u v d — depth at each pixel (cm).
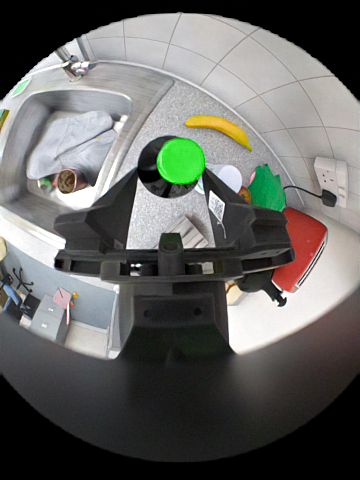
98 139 27.5
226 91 14.2
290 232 31.3
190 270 6.3
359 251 13.1
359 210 9.7
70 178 30.0
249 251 5.8
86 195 35.7
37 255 23.2
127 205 9.6
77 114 20.6
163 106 17.6
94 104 16.8
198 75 11.8
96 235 6.0
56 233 23.9
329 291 22.2
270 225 5.9
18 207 17.7
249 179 29.4
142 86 13.6
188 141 6.3
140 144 20.8
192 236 28.2
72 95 10.2
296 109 8.1
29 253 21.8
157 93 15.4
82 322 169.0
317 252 23.4
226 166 17.5
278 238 5.6
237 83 10.5
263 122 18.0
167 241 5.5
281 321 35.9
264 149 26.0
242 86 10.7
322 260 29.1
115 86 11.9
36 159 18.8
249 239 5.9
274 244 5.6
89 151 27.7
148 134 20.1
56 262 6.3
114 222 7.9
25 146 13.4
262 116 16.3
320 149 11.5
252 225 5.8
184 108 18.5
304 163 20.1
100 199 7.3
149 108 17.0
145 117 17.9
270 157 27.4
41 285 115.7
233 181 19.0
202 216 31.1
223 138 23.3
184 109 18.7
